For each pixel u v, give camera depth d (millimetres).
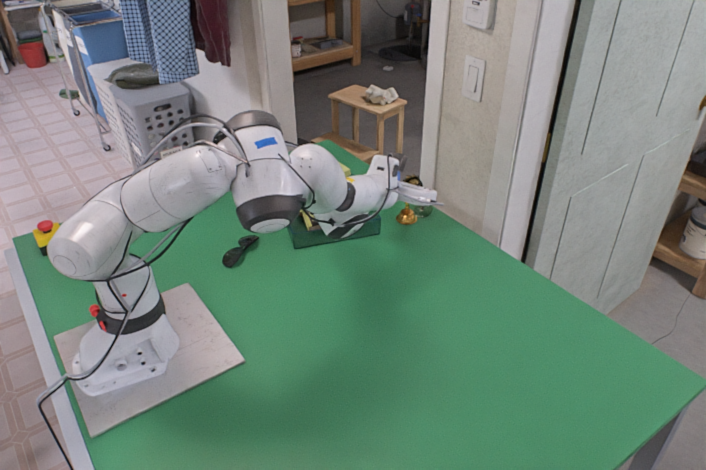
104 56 3567
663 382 1165
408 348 1250
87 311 1359
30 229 3089
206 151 905
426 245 1569
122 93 3112
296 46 4835
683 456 1919
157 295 1165
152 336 1157
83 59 3668
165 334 1200
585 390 1150
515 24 1324
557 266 1860
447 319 1325
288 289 1419
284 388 1162
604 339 1267
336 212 1246
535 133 1481
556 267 1859
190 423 1093
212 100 3117
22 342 2386
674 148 2060
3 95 4756
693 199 2962
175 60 2300
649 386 1157
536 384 1164
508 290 1408
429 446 1047
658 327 2427
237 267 1495
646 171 1985
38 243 1516
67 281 1454
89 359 1135
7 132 4140
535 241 1708
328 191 1021
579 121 1511
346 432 1073
